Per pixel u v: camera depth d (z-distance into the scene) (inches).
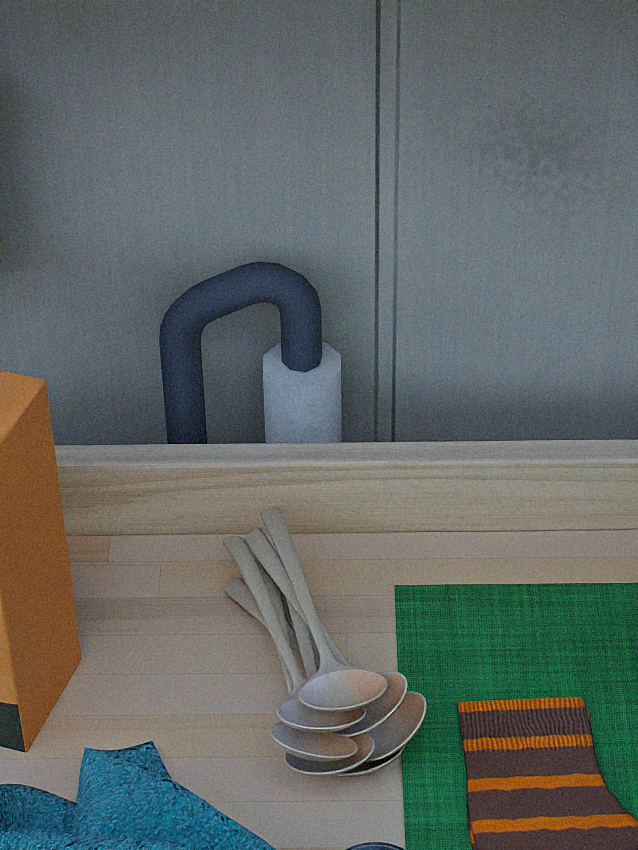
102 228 45.06
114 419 48.60
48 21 41.77
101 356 47.38
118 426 48.74
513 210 44.74
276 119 43.26
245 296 43.64
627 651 41.33
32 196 44.52
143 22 41.78
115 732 39.91
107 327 46.83
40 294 46.23
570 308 46.47
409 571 43.44
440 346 47.18
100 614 42.54
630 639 41.60
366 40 42.04
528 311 46.52
